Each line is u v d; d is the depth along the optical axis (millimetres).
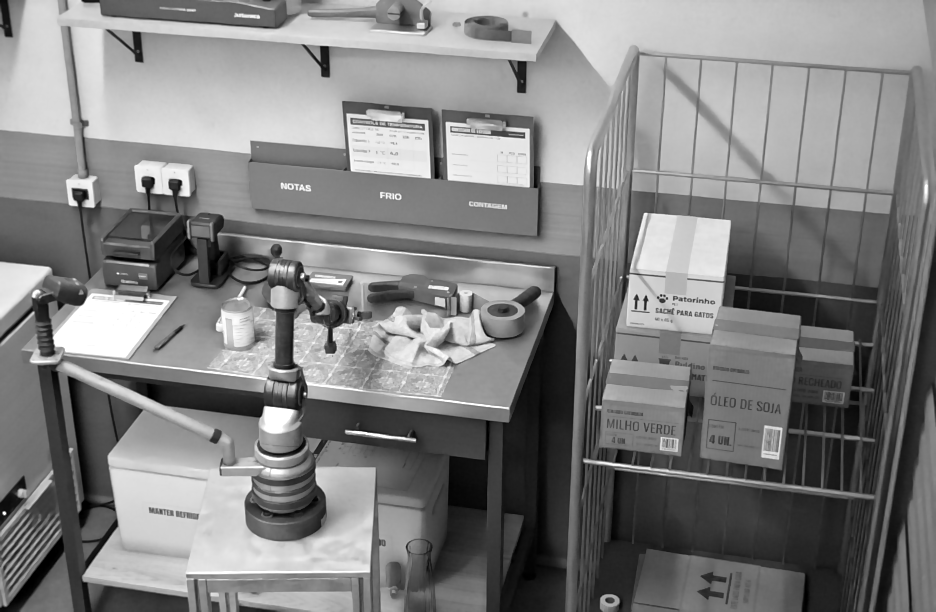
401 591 3952
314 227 4023
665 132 3686
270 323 3773
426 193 3875
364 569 3149
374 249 3993
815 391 3464
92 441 4526
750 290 3766
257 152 3955
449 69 3734
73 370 3092
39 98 4027
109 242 3890
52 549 4432
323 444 4020
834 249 3728
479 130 3744
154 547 4076
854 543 3731
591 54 3637
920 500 2817
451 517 4242
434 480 3885
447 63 3728
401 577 3935
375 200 3916
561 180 3804
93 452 4545
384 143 3825
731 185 3711
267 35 3516
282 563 3166
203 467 3923
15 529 4095
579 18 3603
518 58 3407
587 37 3620
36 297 3010
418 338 3633
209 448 4002
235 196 4033
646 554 4116
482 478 4276
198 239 3893
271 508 3218
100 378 3109
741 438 3233
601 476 4184
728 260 3804
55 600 4226
